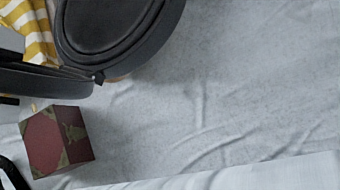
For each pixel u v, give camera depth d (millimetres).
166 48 323
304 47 265
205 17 304
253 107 284
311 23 262
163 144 326
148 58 121
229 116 294
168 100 323
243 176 215
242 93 289
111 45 122
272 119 277
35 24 355
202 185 227
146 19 115
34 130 353
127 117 346
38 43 351
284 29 271
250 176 212
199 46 307
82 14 136
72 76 126
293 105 269
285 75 272
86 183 374
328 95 257
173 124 321
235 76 291
